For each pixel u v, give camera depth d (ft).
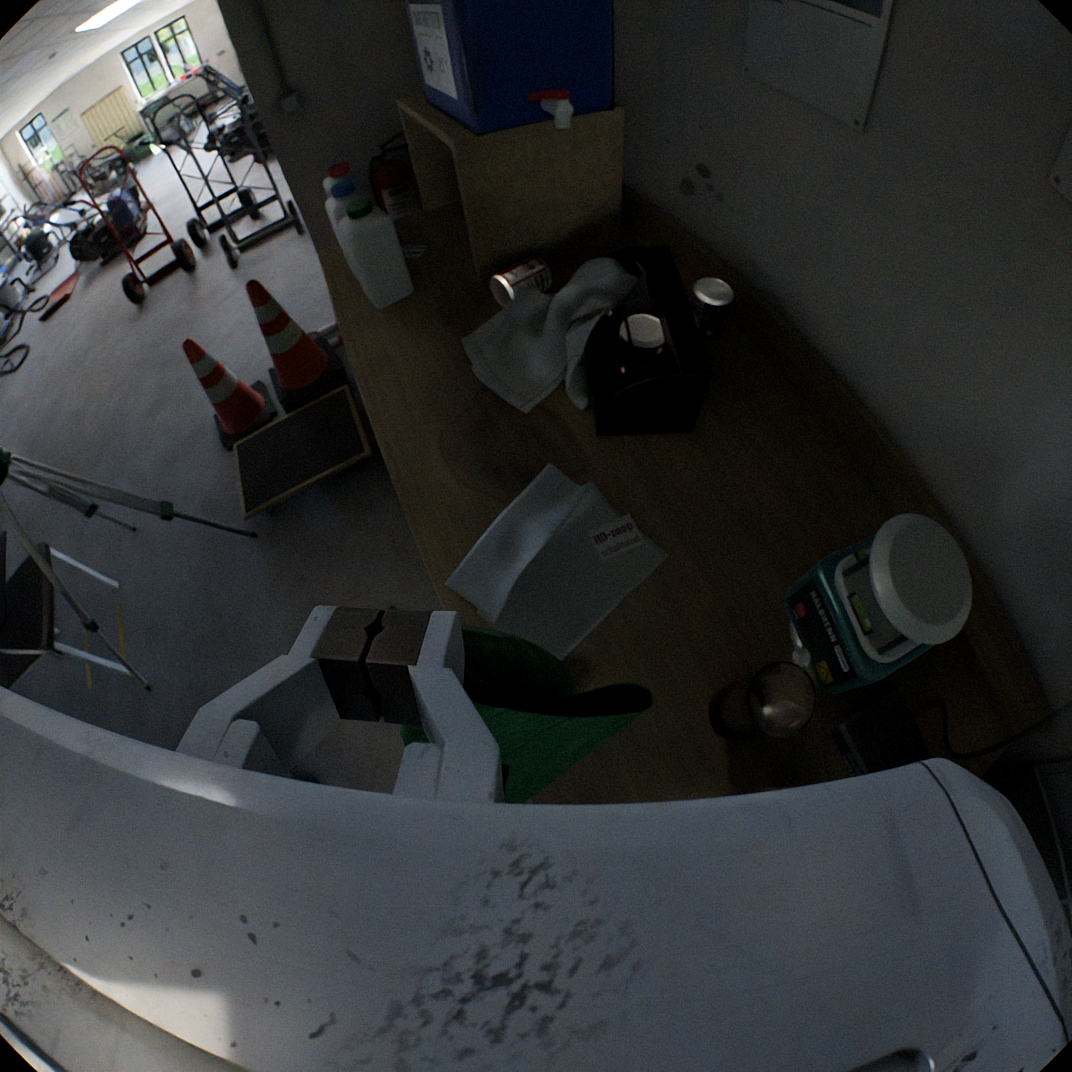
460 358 2.568
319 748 4.567
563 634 1.940
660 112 2.108
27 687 4.906
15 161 12.946
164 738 4.623
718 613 1.927
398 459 2.330
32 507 6.369
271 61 3.311
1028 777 1.393
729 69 1.507
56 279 11.148
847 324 1.868
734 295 2.431
